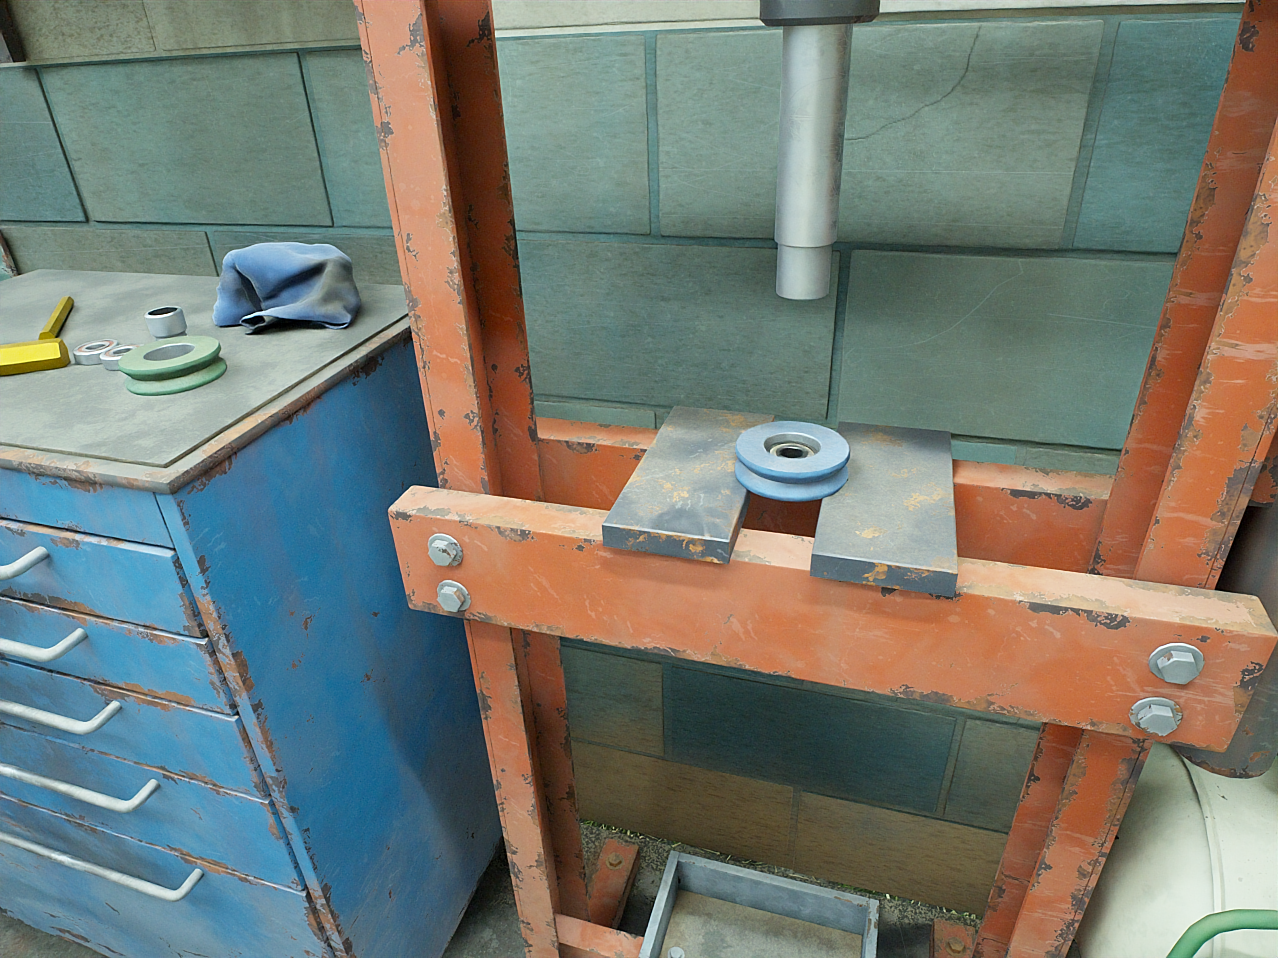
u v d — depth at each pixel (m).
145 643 0.674
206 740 0.720
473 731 1.101
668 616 0.605
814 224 0.509
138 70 0.965
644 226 0.873
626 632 0.626
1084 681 0.525
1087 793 0.620
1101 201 0.732
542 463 0.751
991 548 0.655
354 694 0.822
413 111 0.520
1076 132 0.710
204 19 0.908
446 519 0.627
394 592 0.872
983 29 0.694
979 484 0.634
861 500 0.583
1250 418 0.457
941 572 0.509
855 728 1.125
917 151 0.756
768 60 0.757
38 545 0.653
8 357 0.741
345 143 0.931
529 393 0.710
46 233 1.136
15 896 1.090
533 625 0.653
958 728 1.075
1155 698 0.513
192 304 0.922
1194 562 0.507
